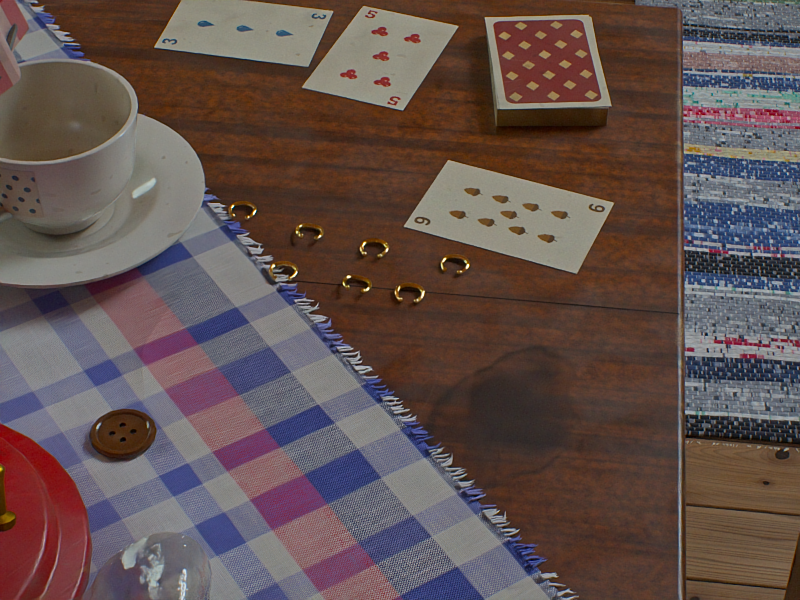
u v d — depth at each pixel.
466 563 0.647
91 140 0.811
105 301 0.761
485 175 0.833
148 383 0.721
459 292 0.768
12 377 0.723
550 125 0.865
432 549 0.653
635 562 0.649
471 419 0.707
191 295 0.764
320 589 0.638
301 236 0.791
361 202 0.817
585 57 0.892
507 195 0.821
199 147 0.850
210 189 0.824
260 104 0.879
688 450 1.705
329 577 0.642
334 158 0.844
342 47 0.919
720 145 2.089
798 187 2.025
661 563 0.649
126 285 0.769
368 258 0.785
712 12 2.321
